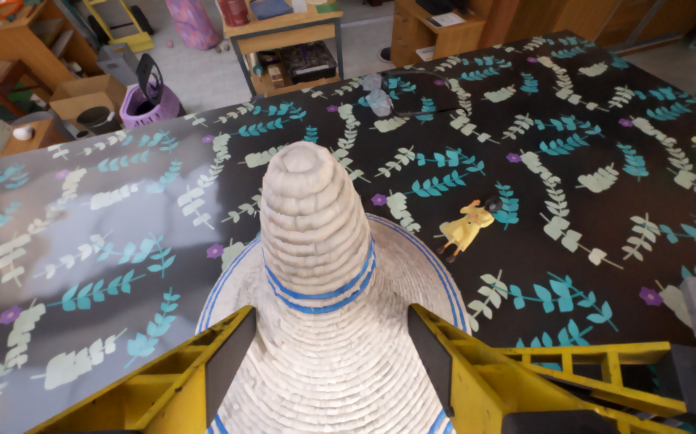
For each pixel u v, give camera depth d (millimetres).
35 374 296
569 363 110
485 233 377
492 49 667
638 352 103
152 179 455
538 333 303
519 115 520
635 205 395
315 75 1427
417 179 437
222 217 406
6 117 1731
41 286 353
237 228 394
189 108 2078
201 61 2490
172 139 512
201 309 330
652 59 2263
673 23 2234
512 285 334
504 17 1571
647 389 271
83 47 2205
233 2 1062
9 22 1683
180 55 2569
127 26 2992
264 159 474
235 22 1116
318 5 1239
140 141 512
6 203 436
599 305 318
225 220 403
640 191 409
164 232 395
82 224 407
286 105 562
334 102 563
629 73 589
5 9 1814
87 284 353
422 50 1915
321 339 94
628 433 91
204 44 2552
